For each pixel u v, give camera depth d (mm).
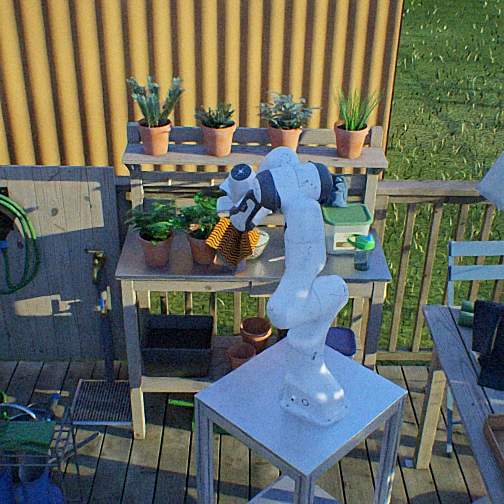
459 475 2999
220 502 2855
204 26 3878
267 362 2337
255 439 2044
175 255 2826
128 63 3851
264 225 3133
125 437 3147
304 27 4104
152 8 3748
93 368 3544
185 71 3965
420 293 3324
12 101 3728
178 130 2844
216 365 3140
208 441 2281
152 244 2683
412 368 3589
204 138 2861
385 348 3505
